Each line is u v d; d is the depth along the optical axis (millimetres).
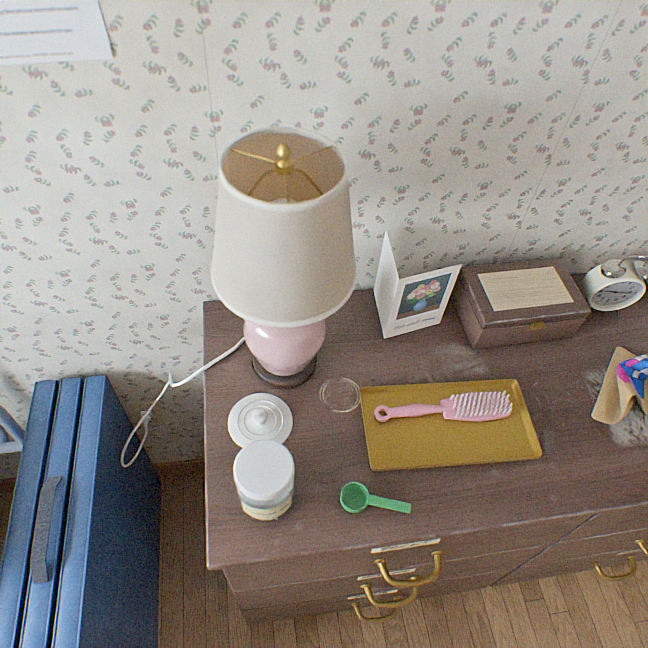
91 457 990
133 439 1284
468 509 780
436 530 759
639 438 865
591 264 1081
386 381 905
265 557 725
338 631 1371
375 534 752
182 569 1441
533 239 994
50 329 1000
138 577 1200
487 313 901
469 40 670
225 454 811
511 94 741
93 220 812
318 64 668
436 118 756
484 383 901
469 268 962
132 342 1068
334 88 698
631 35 693
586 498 799
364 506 755
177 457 1527
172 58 636
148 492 1387
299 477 796
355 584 990
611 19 671
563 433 863
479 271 959
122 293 951
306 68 670
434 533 757
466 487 800
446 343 960
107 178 756
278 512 727
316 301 658
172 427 1378
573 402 900
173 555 1461
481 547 891
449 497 790
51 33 590
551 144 821
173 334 1067
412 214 899
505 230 964
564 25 670
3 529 1473
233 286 654
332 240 612
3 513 1499
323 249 610
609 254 1063
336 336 956
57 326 996
